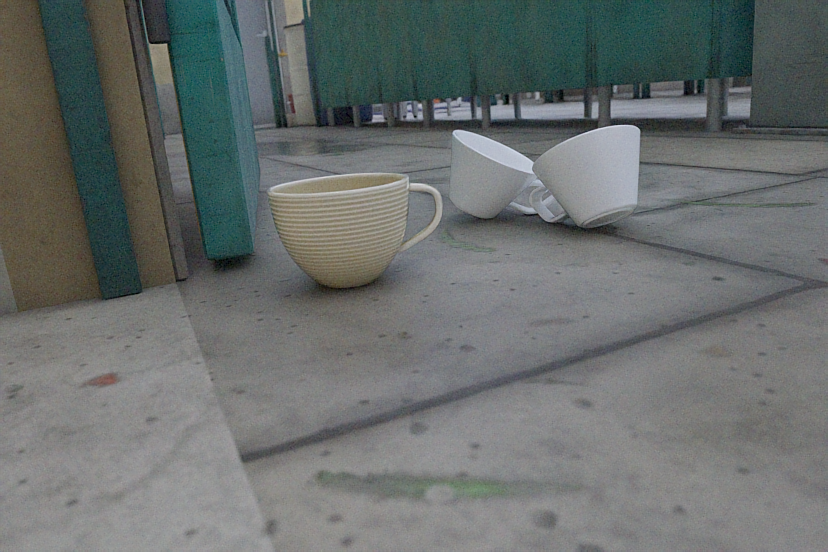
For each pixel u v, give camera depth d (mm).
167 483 242
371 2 3219
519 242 579
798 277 415
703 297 394
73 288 508
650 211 665
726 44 1456
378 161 1490
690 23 1501
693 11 1486
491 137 1965
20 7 450
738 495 206
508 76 2242
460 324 385
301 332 395
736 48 1473
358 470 240
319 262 455
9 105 461
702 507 202
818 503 197
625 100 4757
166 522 218
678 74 1565
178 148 3195
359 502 221
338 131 3462
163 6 485
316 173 1343
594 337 347
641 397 276
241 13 7076
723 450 231
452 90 2630
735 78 6414
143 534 212
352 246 446
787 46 1322
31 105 467
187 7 503
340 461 248
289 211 443
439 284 471
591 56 1838
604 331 354
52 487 245
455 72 2578
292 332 396
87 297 514
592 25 1807
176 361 365
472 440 254
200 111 525
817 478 210
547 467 232
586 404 275
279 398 307
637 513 202
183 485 240
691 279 431
